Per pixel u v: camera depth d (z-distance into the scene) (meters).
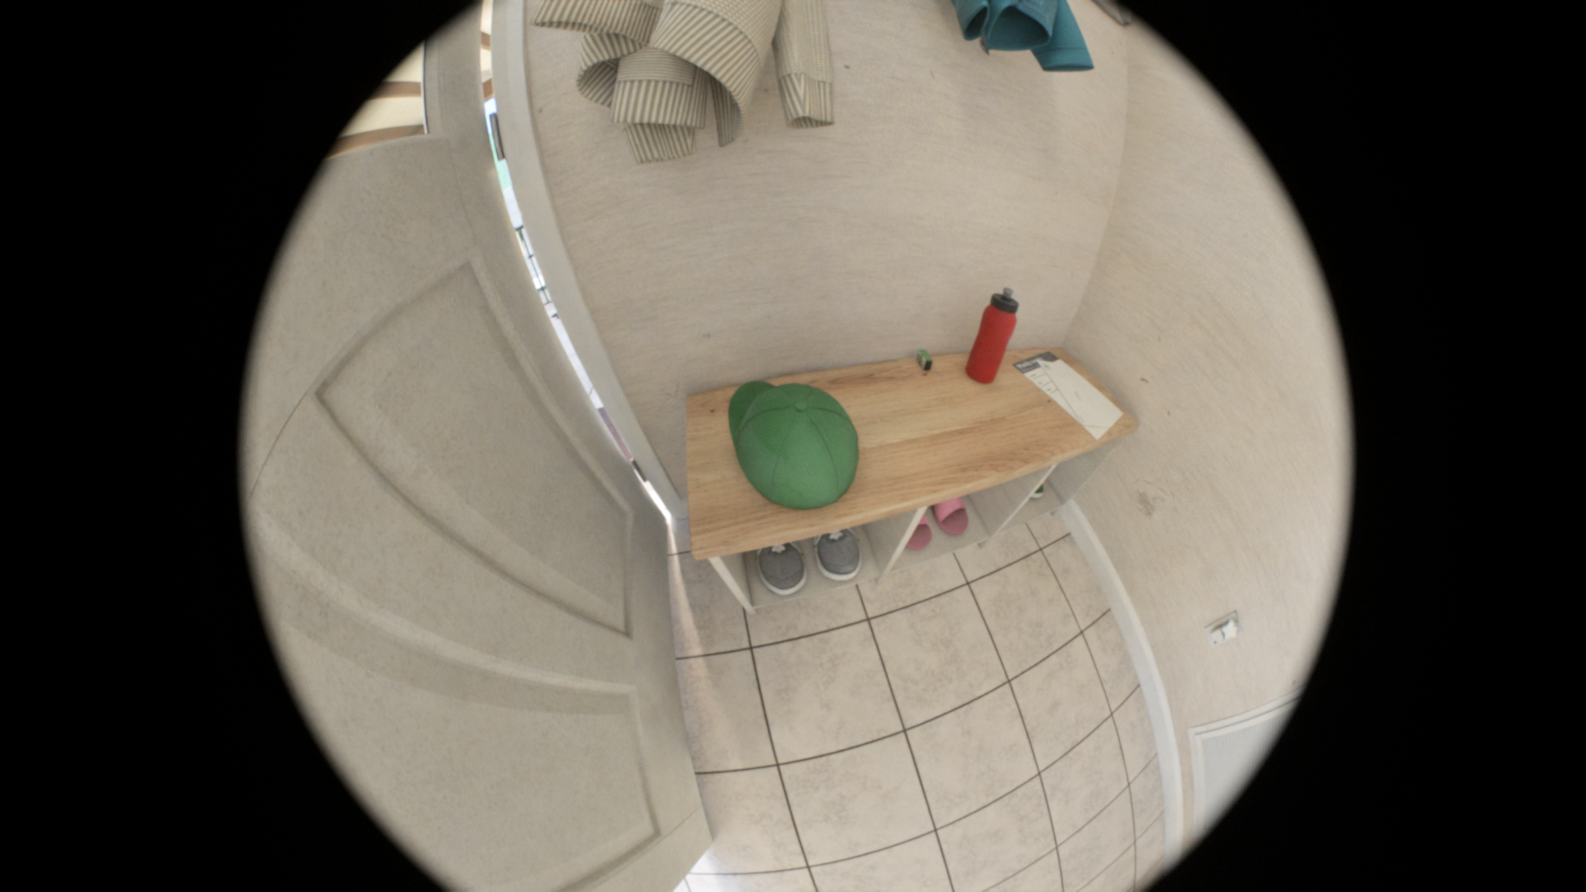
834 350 0.648
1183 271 0.296
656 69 0.150
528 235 0.315
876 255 0.504
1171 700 0.328
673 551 0.889
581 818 0.168
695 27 0.094
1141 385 0.522
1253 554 0.194
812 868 0.336
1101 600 0.678
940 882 0.257
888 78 0.255
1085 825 0.234
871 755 0.532
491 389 0.286
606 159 0.284
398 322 0.134
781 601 0.725
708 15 0.085
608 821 0.201
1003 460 0.492
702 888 0.277
